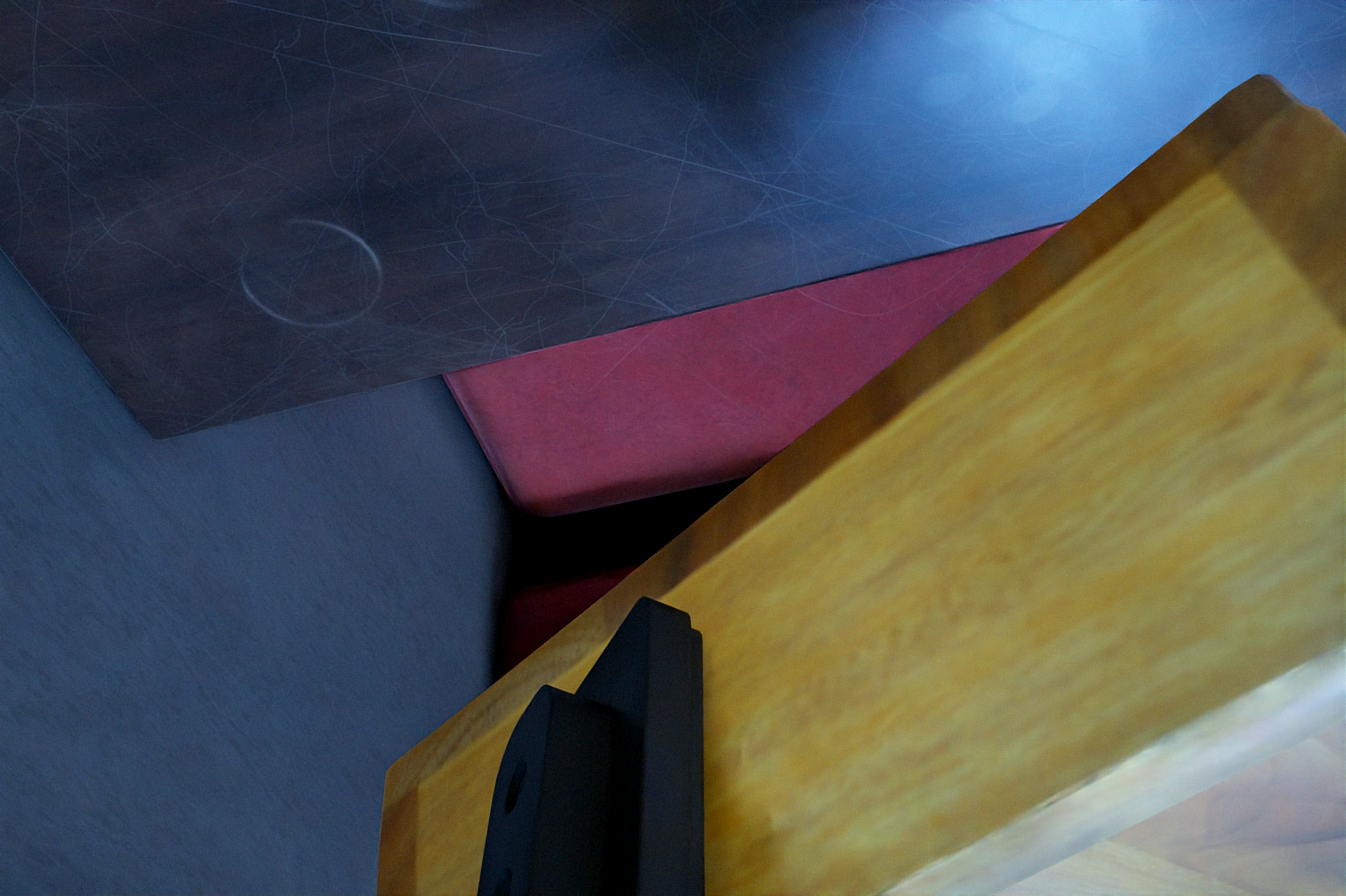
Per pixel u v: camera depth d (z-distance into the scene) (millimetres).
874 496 126
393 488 807
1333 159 101
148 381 509
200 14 402
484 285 478
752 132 434
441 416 941
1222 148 111
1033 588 106
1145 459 103
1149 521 100
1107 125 434
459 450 963
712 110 428
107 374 506
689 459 971
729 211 456
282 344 497
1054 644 102
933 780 105
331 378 509
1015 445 114
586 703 128
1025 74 420
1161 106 429
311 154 437
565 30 407
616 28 407
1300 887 213
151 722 490
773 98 425
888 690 113
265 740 571
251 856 535
